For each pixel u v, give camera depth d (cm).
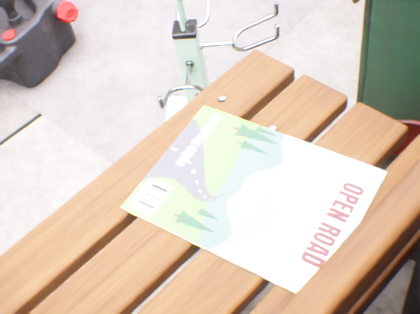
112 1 186.8
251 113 90.1
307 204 76.2
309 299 32.3
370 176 77.5
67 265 76.2
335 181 77.8
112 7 184.8
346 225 73.4
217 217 76.8
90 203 81.6
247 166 81.4
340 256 33.6
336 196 76.3
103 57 170.2
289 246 72.7
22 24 161.8
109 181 83.6
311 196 76.8
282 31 166.4
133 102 156.8
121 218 79.6
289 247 72.6
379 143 81.2
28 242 79.0
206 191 79.7
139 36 173.9
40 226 80.3
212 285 71.2
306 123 85.3
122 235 77.6
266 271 71.0
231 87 92.1
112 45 173.0
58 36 168.4
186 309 69.8
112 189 82.6
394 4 105.2
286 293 69.3
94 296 72.5
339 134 83.2
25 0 168.0
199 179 81.1
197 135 86.2
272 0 175.9
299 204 76.3
